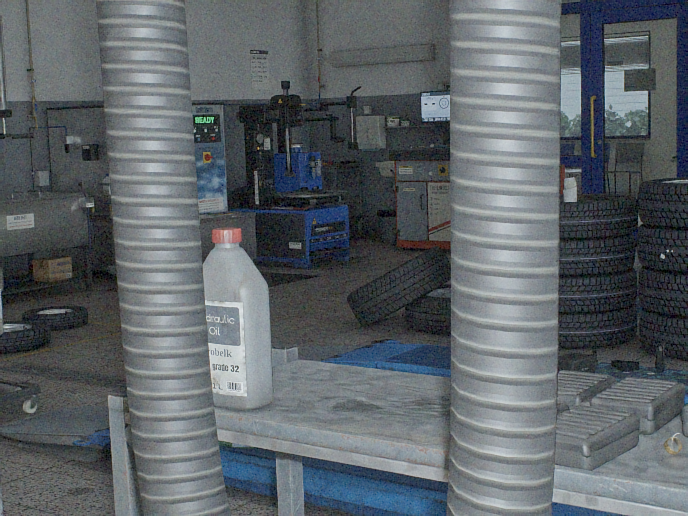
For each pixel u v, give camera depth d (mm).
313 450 1255
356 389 1512
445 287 6934
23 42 9168
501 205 787
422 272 6517
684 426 1226
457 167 806
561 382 1341
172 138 987
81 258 9334
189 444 1010
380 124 11623
